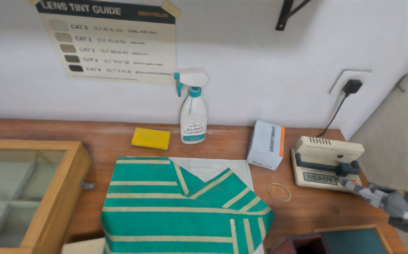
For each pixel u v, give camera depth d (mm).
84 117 733
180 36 536
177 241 517
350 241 543
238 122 771
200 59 584
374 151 738
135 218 544
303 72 623
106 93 660
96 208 555
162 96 675
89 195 575
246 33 534
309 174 635
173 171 634
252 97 687
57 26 509
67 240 504
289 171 670
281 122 777
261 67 607
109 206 558
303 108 729
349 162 673
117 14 492
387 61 603
